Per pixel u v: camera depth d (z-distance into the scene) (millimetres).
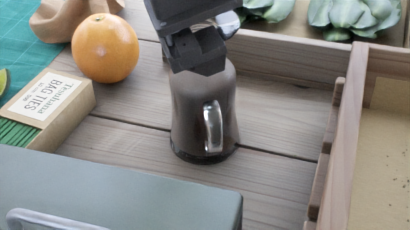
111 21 580
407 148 443
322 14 662
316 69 587
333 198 274
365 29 617
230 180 504
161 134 556
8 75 582
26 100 549
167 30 386
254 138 546
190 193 398
